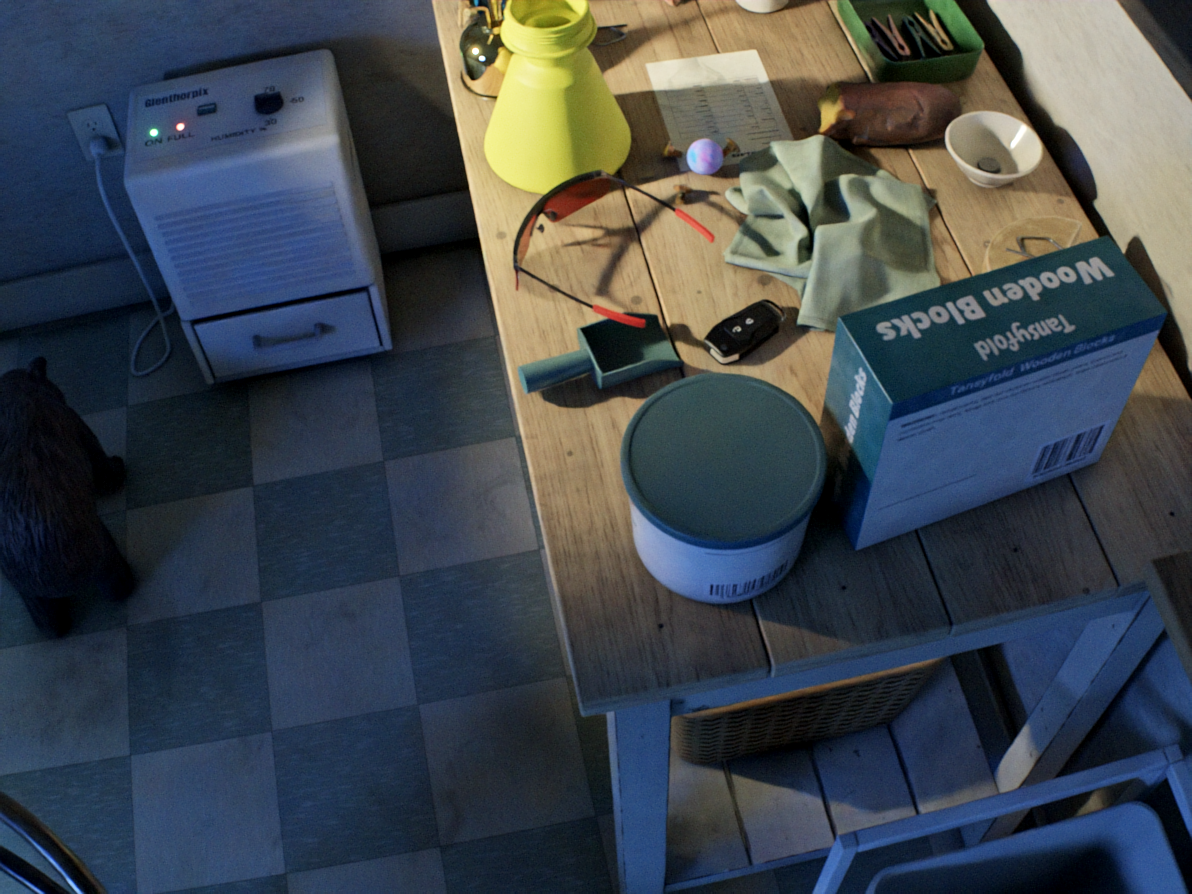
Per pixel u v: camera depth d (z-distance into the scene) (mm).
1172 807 1319
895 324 922
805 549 1051
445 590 2063
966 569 1034
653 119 1351
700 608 1024
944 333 916
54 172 2157
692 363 1163
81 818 1854
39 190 2180
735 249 1234
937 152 1312
